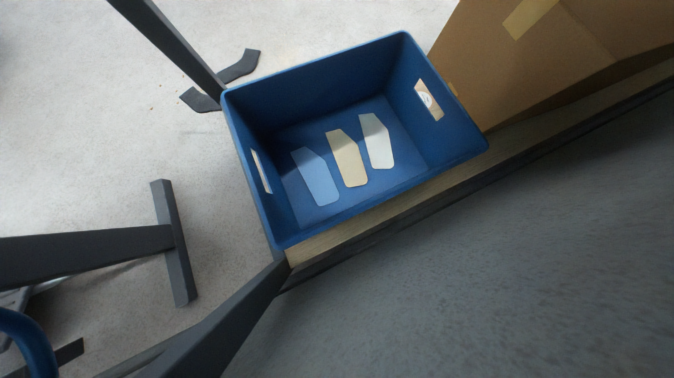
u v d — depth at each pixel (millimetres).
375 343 158
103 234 352
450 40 406
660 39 225
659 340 85
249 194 565
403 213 565
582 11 234
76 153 582
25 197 541
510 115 341
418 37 762
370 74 394
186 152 595
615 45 220
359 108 465
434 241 307
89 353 449
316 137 439
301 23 761
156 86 658
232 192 565
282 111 378
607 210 185
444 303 166
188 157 591
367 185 412
